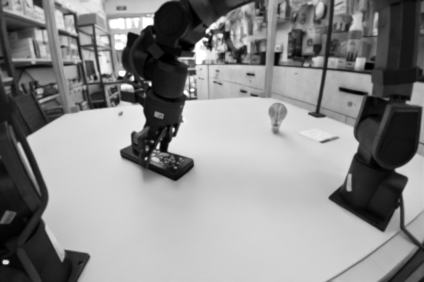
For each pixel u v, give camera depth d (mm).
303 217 249
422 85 429
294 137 537
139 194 302
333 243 203
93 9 3204
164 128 351
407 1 135
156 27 233
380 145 193
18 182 105
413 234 193
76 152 447
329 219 241
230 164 397
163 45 253
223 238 223
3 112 101
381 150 193
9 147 97
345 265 173
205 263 190
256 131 586
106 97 3242
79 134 574
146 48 251
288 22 1495
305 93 977
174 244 213
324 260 183
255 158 420
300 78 996
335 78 768
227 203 284
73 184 318
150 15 4734
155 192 308
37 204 121
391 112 175
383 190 213
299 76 1001
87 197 287
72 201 274
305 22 1338
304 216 251
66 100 832
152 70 274
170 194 304
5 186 101
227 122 675
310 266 178
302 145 483
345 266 171
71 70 2522
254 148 469
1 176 101
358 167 237
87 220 240
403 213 204
